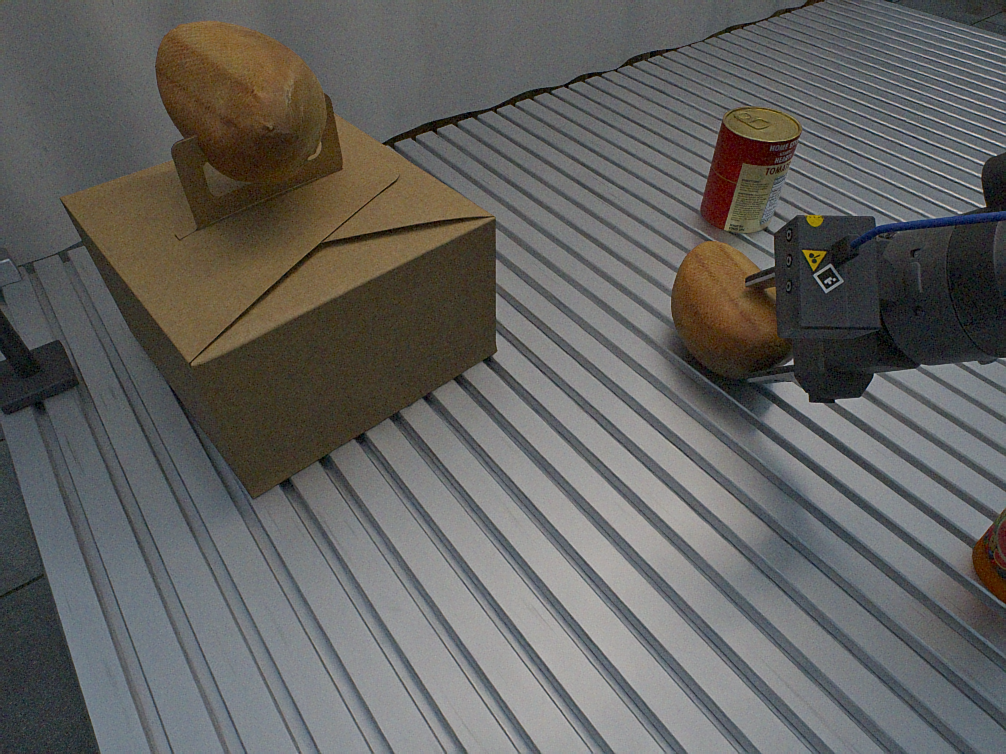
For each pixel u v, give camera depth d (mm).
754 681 427
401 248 490
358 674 422
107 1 630
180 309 439
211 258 472
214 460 552
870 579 467
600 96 1003
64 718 1075
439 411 589
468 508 521
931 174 847
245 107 415
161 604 454
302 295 452
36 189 686
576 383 596
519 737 408
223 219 503
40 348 609
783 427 561
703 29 1144
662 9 1080
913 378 601
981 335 369
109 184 541
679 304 594
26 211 689
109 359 620
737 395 586
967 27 1202
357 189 525
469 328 576
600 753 402
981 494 516
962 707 409
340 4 757
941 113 965
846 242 361
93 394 586
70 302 672
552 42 979
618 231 767
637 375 603
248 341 426
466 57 911
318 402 501
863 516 502
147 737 398
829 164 864
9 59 618
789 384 596
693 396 586
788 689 416
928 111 970
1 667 1130
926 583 465
